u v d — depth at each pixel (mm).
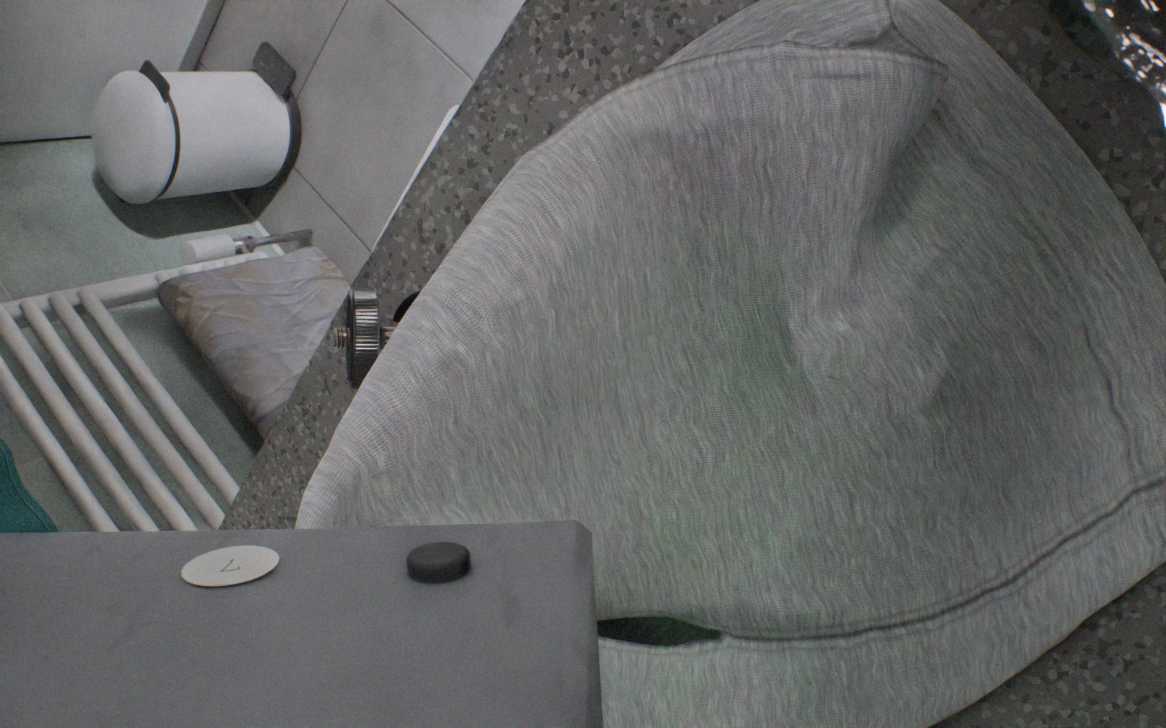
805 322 224
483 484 192
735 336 242
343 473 159
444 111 1400
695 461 258
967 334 229
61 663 74
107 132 1351
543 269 200
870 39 231
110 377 1113
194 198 1602
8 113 1372
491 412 190
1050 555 230
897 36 228
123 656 76
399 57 1418
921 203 239
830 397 228
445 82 1387
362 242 1538
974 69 225
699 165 228
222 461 1257
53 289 1280
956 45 226
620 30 273
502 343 190
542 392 207
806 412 233
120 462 1158
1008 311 230
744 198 225
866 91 208
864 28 232
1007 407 225
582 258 212
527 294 196
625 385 248
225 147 1423
